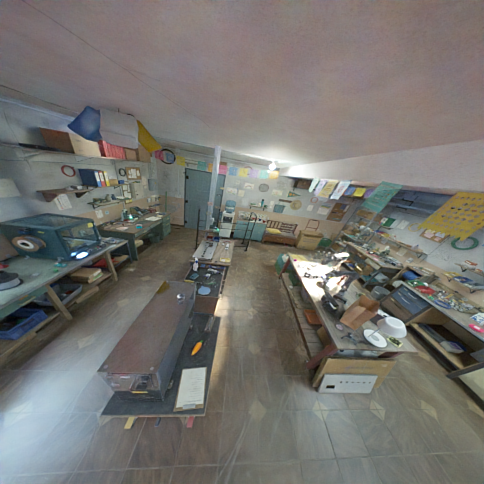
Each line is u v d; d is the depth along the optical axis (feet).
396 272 10.761
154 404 3.104
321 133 2.843
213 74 1.639
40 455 3.397
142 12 1.071
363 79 1.317
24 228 4.842
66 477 3.224
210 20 1.038
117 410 2.952
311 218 16.316
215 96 2.140
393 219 12.256
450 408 5.497
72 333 5.654
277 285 10.189
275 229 15.914
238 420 4.371
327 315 5.684
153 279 8.805
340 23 0.908
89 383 4.546
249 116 2.655
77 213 7.464
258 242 16.187
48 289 5.023
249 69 1.456
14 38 1.649
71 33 1.411
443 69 1.084
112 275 7.929
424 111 1.608
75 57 1.802
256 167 13.326
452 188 2.143
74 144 5.735
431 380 6.272
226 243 9.398
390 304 9.231
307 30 0.985
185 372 3.649
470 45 0.898
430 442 4.618
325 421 4.652
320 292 6.854
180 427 4.081
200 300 5.413
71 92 3.135
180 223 16.209
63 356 5.011
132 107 3.401
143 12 1.070
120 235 8.964
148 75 1.906
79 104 4.008
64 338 5.470
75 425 3.832
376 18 0.849
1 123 4.640
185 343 4.243
